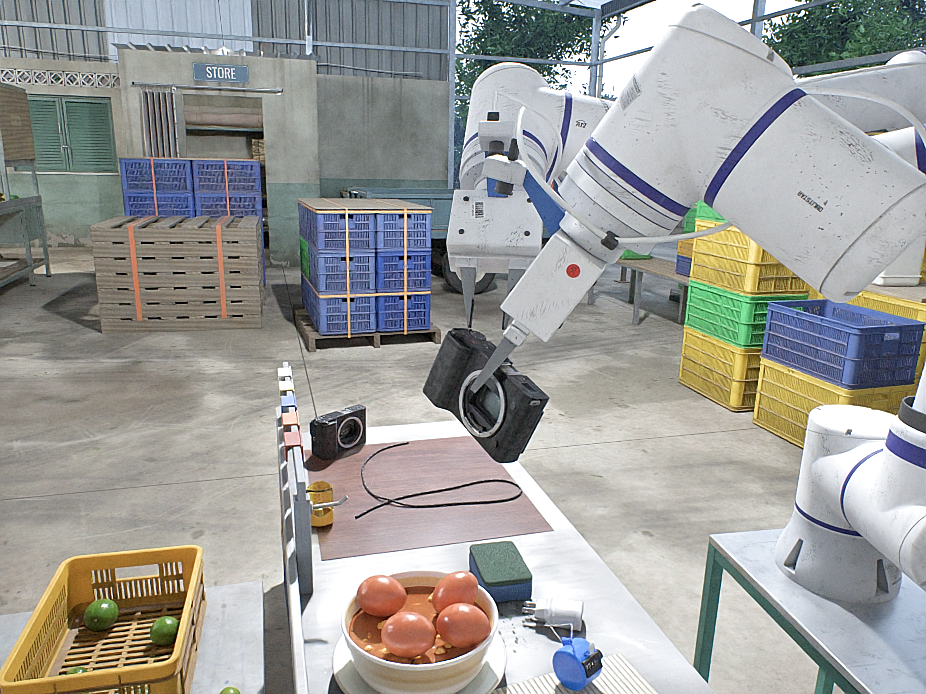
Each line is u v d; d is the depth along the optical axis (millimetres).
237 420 3751
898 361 3293
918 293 3505
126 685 1249
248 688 1417
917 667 1003
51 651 1453
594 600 913
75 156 10210
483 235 733
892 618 1112
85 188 10272
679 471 3250
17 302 6539
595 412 3995
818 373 3400
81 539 2565
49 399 4004
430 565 984
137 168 6690
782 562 1231
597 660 748
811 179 464
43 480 3018
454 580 776
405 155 11404
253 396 4131
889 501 983
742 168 485
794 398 3564
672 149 510
